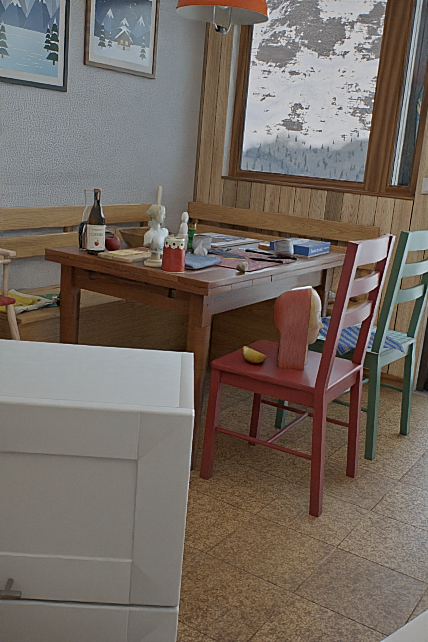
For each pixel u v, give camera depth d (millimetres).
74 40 3237
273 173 4057
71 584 1214
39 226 3227
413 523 2353
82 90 3345
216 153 4155
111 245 2749
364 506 2441
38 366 1308
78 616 1231
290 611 1844
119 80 3545
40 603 1224
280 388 2336
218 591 1902
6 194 3090
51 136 3241
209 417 2488
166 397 1205
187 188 4236
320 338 2881
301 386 2284
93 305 3107
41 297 3031
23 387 1194
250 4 2602
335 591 1946
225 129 4096
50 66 3136
